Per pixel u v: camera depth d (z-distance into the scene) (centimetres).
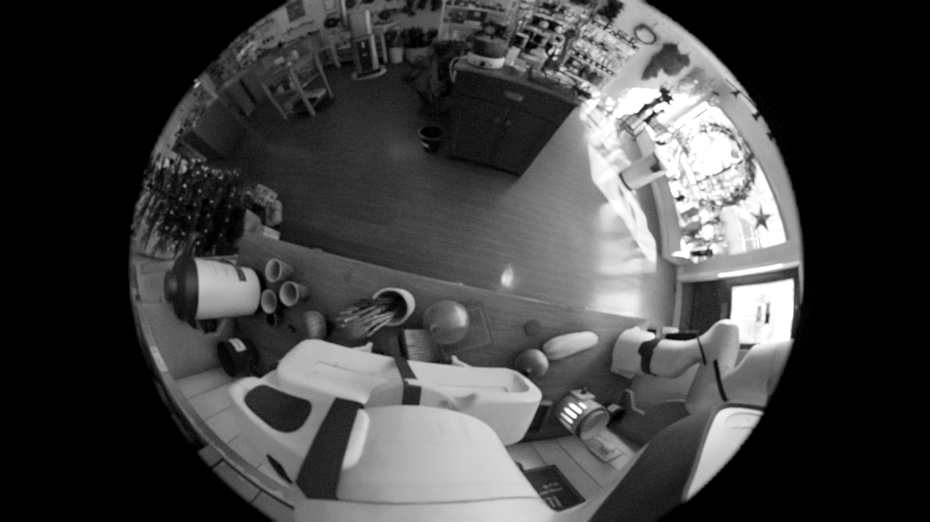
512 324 43.6
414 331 20.2
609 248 153.2
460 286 43.2
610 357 46.4
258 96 95.1
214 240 58.5
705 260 127.2
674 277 170.0
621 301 148.0
